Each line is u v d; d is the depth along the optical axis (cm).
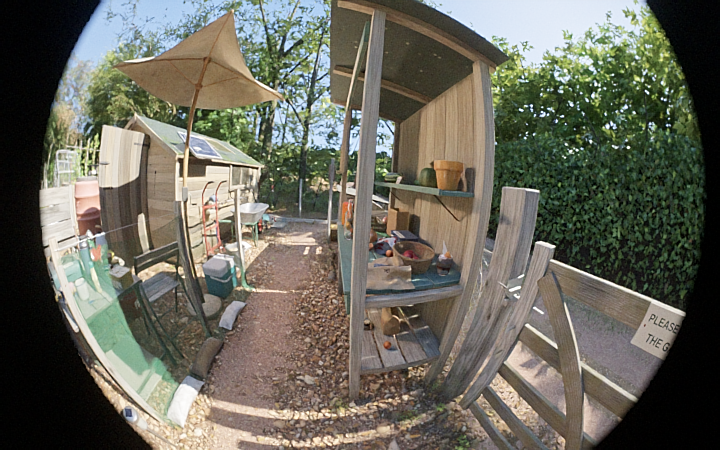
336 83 137.9
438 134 112.8
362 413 59.4
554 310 33.7
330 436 40.4
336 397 68.7
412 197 150.5
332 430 44.2
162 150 137.7
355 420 53.8
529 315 44.4
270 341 104.4
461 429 40.4
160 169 139.3
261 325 118.7
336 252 316.7
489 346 60.7
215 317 99.6
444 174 78.8
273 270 220.0
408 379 85.0
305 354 101.4
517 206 56.4
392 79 115.3
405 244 104.4
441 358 76.3
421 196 134.7
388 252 100.9
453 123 96.2
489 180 68.9
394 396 72.8
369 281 73.6
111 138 57.4
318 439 37.1
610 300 16.4
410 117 159.4
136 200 113.1
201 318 79.5
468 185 84.2
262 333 110.0
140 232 117.9
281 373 78.2
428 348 81.7
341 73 113.2
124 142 81.0
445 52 73.7
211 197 218.8
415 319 109.2
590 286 24.7
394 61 94.2
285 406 54.5
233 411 35.8
